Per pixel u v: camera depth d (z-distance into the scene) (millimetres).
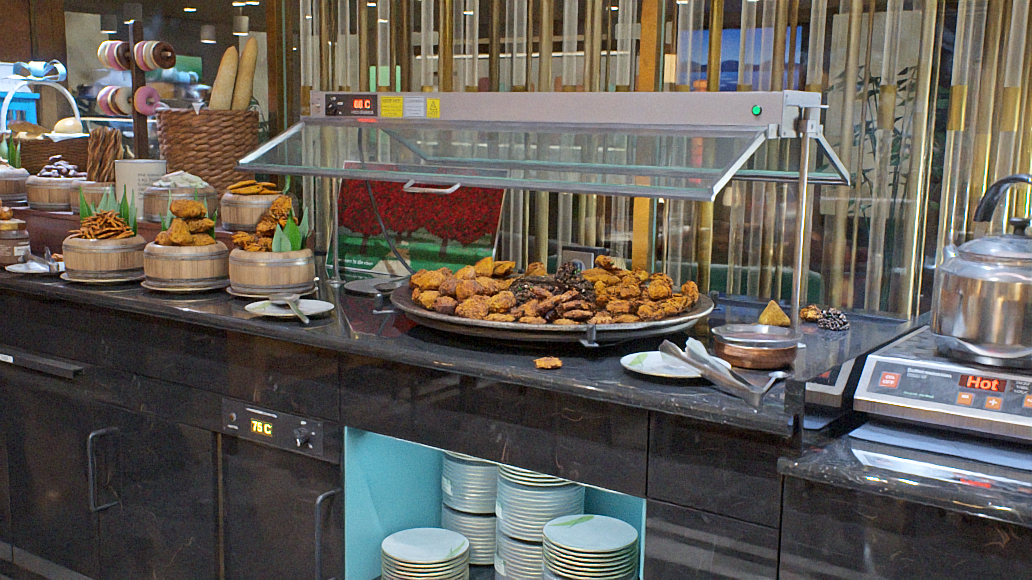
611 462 1711
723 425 1590
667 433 1646
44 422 2650
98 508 2518
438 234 2701
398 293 2117
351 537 2099
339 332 2022
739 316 2273
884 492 1436
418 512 2260
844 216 2512
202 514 2335
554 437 1770
